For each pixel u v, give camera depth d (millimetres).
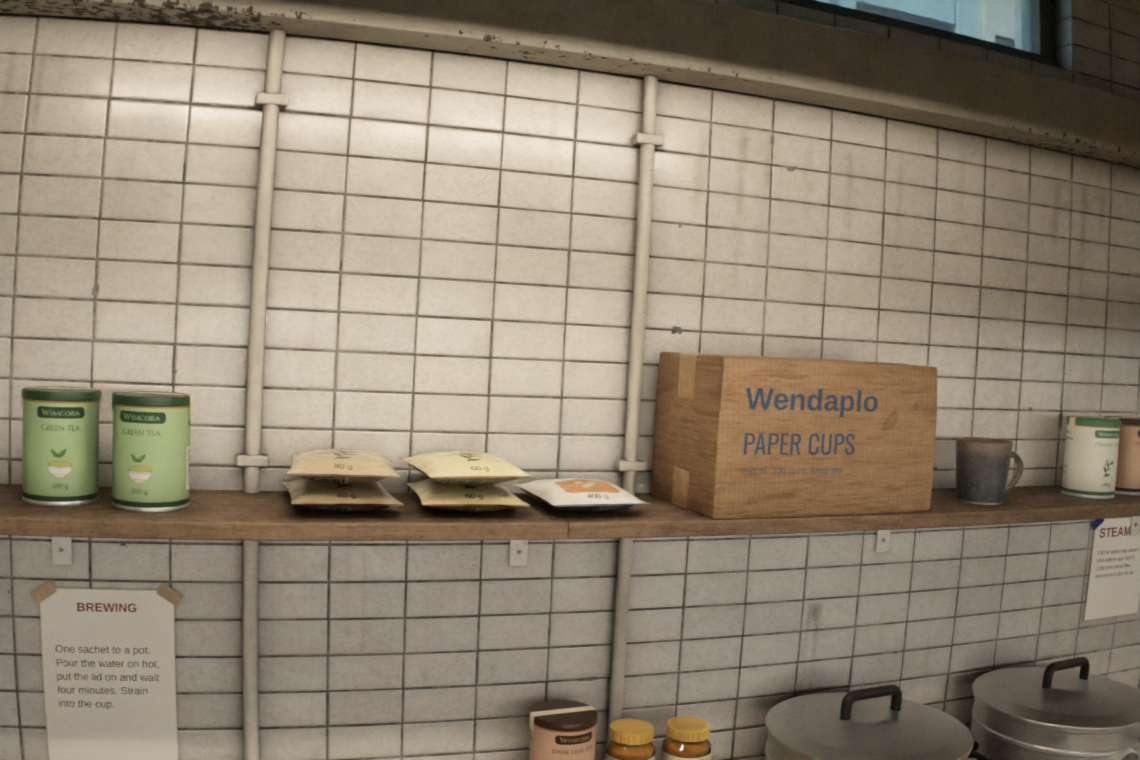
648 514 1220
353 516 1101
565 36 1247
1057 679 1471
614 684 1372
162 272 1175
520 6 1226
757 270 1433
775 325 1447
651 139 1347
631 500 1202
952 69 1443
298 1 1139
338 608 1264
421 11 1187
